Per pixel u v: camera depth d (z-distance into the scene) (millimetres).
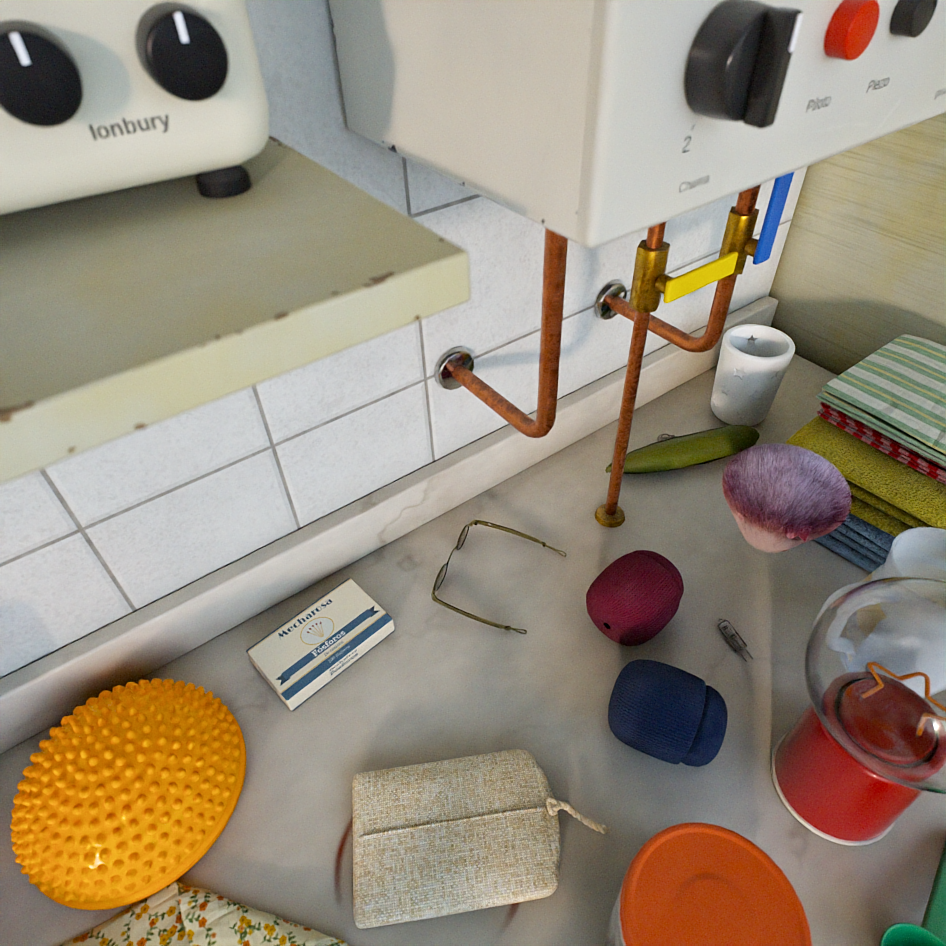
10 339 200
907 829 466
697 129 289
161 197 280
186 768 464
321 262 230
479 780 484
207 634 590
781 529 535
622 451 620
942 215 698
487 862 444
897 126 388
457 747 519
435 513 690
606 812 481
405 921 431
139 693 497
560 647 580
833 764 421
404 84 354
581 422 759
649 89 260
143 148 241
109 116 229
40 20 206
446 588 631
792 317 891
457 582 635
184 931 436
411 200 495
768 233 513
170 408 198
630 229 299
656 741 474
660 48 252
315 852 468
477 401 665
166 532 529
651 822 475
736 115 269
